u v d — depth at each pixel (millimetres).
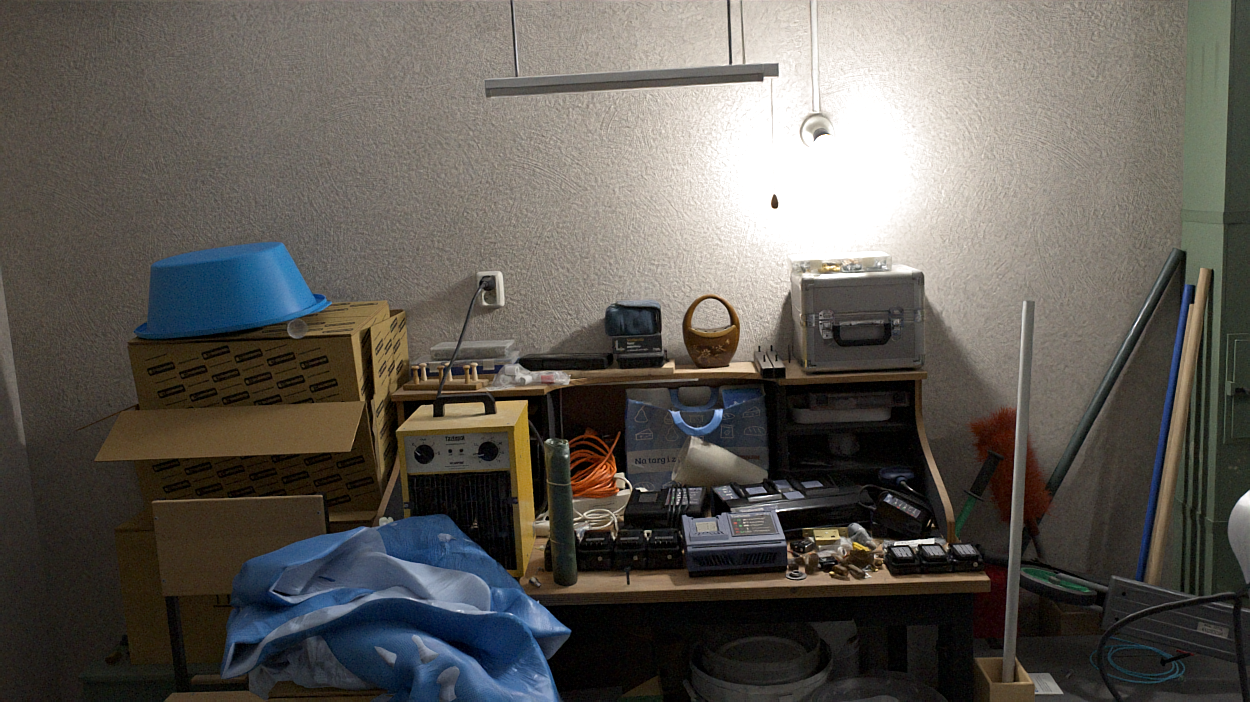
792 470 2730
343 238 2952
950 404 2946
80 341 3033
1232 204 2616
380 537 2176
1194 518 2834
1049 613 2907
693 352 2860
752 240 2902
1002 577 2892
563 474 2225
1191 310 2746
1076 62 2791
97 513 3111
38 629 3111
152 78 2908
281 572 1946
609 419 2974
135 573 2668
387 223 2940
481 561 2197
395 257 2954
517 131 2885
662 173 2885
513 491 2266
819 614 2283
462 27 2849
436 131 2895
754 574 2272
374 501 2683
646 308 2820
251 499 2409
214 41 2885
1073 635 2825
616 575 2307
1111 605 2489
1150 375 2909
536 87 2349
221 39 2884
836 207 2878
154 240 2978
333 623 1844
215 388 2630
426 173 2914
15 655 3001
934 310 2908
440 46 2860
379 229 2944
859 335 2666
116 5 2882
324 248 2959
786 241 2898
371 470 2653
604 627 3094
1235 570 2757
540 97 2868
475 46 2856
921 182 2857
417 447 2258
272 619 1925
